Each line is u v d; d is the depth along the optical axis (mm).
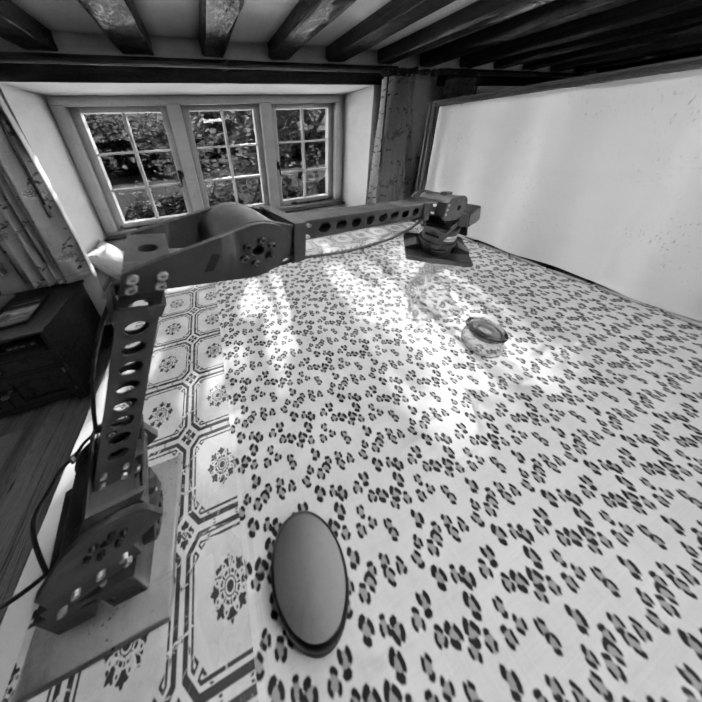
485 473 320
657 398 393
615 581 240
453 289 685
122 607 238
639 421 365
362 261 861
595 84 607
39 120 1105
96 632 226
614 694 193
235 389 446
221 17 747
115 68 1000
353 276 774
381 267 816
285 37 951
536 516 282
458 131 949
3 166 884
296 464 339
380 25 892
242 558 266
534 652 210
